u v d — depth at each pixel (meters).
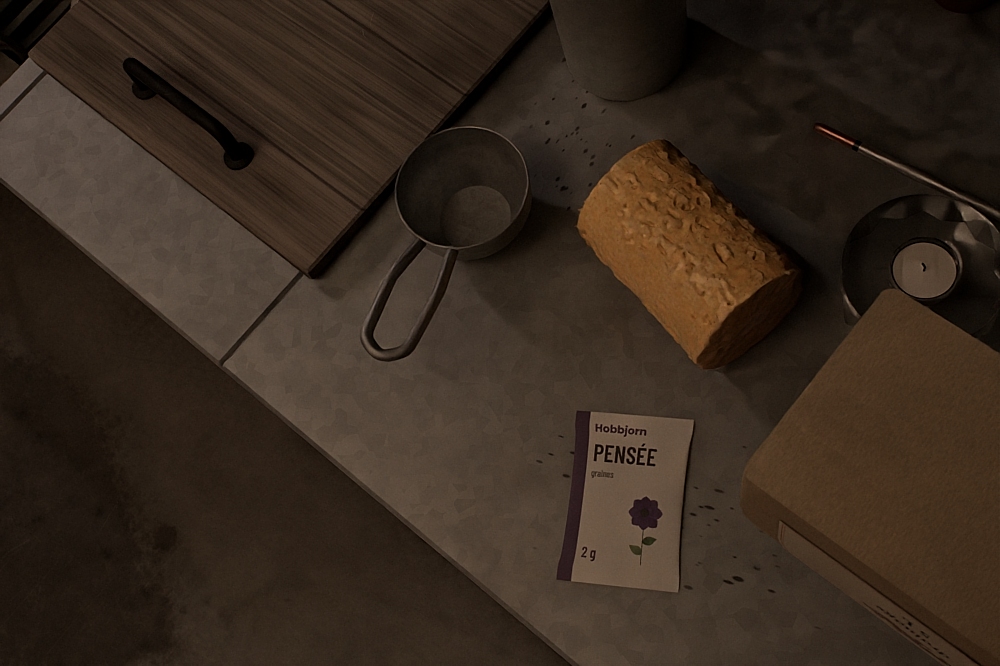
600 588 0.837
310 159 0.961
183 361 1.912
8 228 2.042
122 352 1.934
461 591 1.727
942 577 0.560
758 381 0.864
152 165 1.003
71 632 1.802
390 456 0.891
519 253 0.925
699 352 0.819
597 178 0.934
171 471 1.857
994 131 0.894
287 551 1.787
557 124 0.954
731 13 0.960
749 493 0.608
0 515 1.880
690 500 0.846
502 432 0.883
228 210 0.959
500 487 0.870
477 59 0.965
